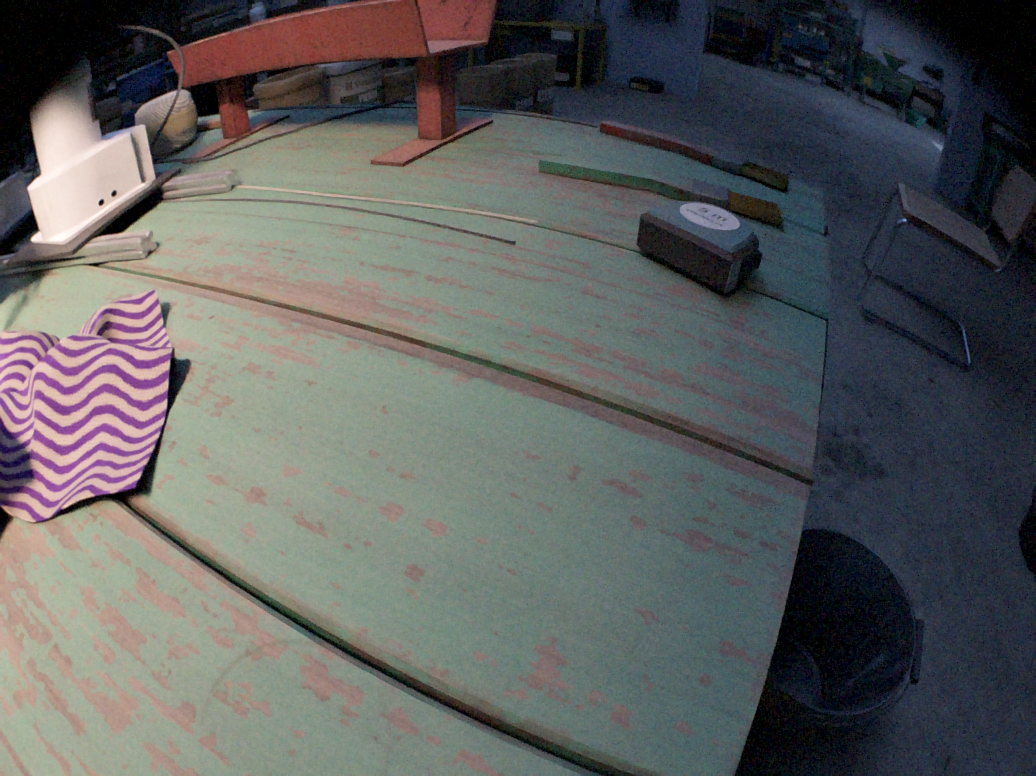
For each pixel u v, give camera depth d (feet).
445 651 0.656
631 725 0.608
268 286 1.119
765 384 0.969
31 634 0.598
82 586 0.660
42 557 0.681
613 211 1.369
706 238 1.073
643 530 0.769
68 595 0.648
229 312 1.062
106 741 0.531
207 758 0.545
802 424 0.912
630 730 0.605
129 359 0.837
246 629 0.652
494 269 1.152
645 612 0.696
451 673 0.639
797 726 2.472
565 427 0.877
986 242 4.685
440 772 0.568
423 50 1.292
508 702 0.622
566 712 0.617
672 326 1.054
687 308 1.098
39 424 0.744
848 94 21.848
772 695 2.355
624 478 0.822
